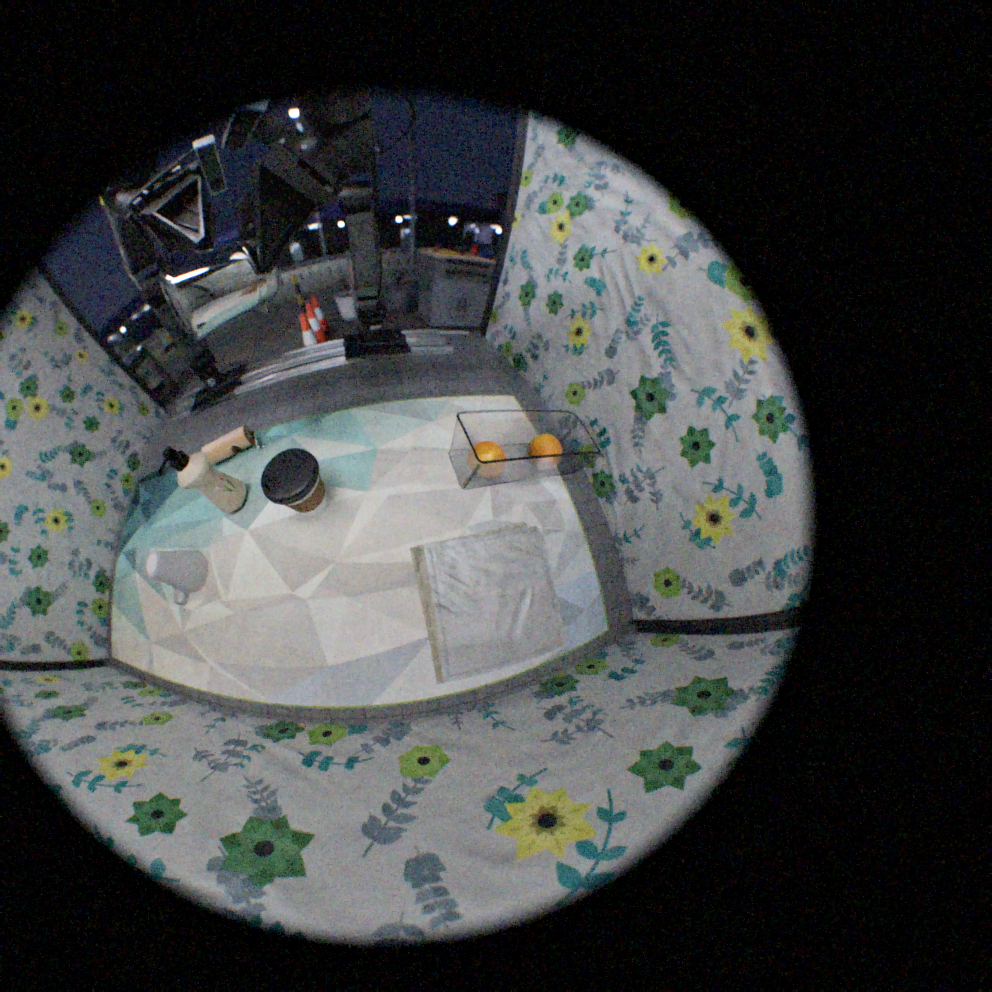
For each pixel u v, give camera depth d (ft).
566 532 0.991
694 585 0.381
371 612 0.934
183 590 0.922
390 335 1.643
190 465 0.789
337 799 0.304
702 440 0.307
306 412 1.447
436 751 0.494
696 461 0.360
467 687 0.769
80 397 0.681
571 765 0.232
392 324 6.635
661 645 0.437
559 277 0.668
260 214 0.179
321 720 0.745
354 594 0.968
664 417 0.477
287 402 1.520
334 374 1.612
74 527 0.753
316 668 0.844
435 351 1.627
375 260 0.889
